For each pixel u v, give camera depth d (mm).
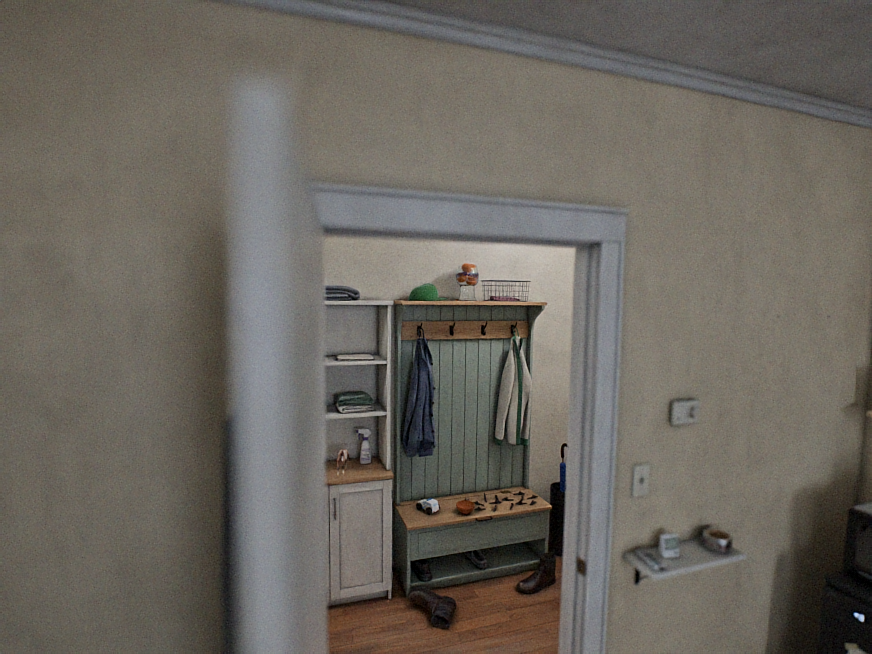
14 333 1075
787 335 1855
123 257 1134
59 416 1115
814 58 1468
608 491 1611
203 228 1184
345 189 1258
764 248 1782
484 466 3364
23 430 1094
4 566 1100
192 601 1239
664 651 1778
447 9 1266
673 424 1674
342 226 1271
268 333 384
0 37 1024
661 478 1705
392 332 3120
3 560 1098
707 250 1694
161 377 1179
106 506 1160
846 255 1934
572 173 1499
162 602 1216
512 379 3218
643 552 1646
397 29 1289
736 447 1812
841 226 1912
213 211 1188
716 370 1749
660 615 1756
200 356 1204
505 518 3067
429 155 1351
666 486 1716
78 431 1130
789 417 1894
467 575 3035
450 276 3216
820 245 1879
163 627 1221
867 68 1516
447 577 2995
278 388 389
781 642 1990
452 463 3286
